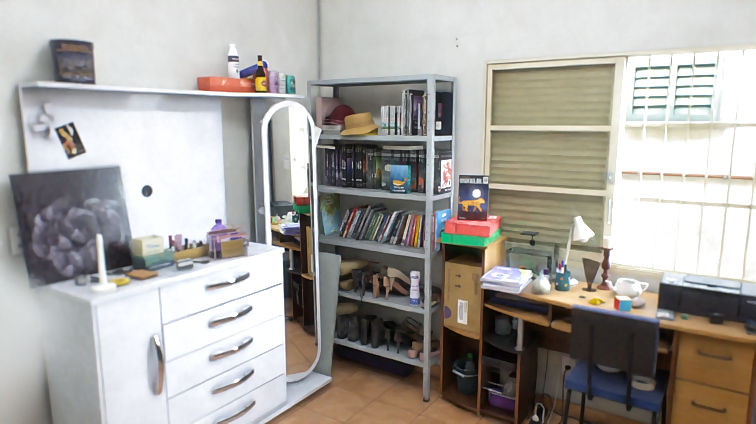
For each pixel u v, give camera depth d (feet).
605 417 10.160
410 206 11.914
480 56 10.548
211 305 8.731
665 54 9.017
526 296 9.315
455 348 11.516
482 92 10.628
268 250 9.757
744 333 7.543
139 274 7.989
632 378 8.599
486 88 10.580
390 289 11.289
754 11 8.097
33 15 7.609
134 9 8.834
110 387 7.405
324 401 11.067
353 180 11.679
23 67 7.566
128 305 7.514
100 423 7.396
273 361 10.074
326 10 12.422
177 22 9.514
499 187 10.734
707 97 13.596
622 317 7.875
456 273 10.485
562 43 9.673
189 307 8.375
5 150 7.478
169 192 9.505
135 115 8.839
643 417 9.808
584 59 9.525
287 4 11.697
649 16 8.864
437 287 11.431
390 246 11.240
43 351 1.002
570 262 10.130
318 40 12.640
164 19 9.299
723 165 13.645
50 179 7.794
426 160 10.720
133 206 8.961
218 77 9.670
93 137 8.301
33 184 7.604
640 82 14.360
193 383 8.577
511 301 9.868
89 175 8.258
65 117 7.932
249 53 10.942
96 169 8.353
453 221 10.062
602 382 8.635
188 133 9.716
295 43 12.014
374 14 11.733
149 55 9.131
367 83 11.905
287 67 11.877
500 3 10.186
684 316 8.097
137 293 7.612
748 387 7.606
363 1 11.841
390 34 11.584
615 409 10.065
